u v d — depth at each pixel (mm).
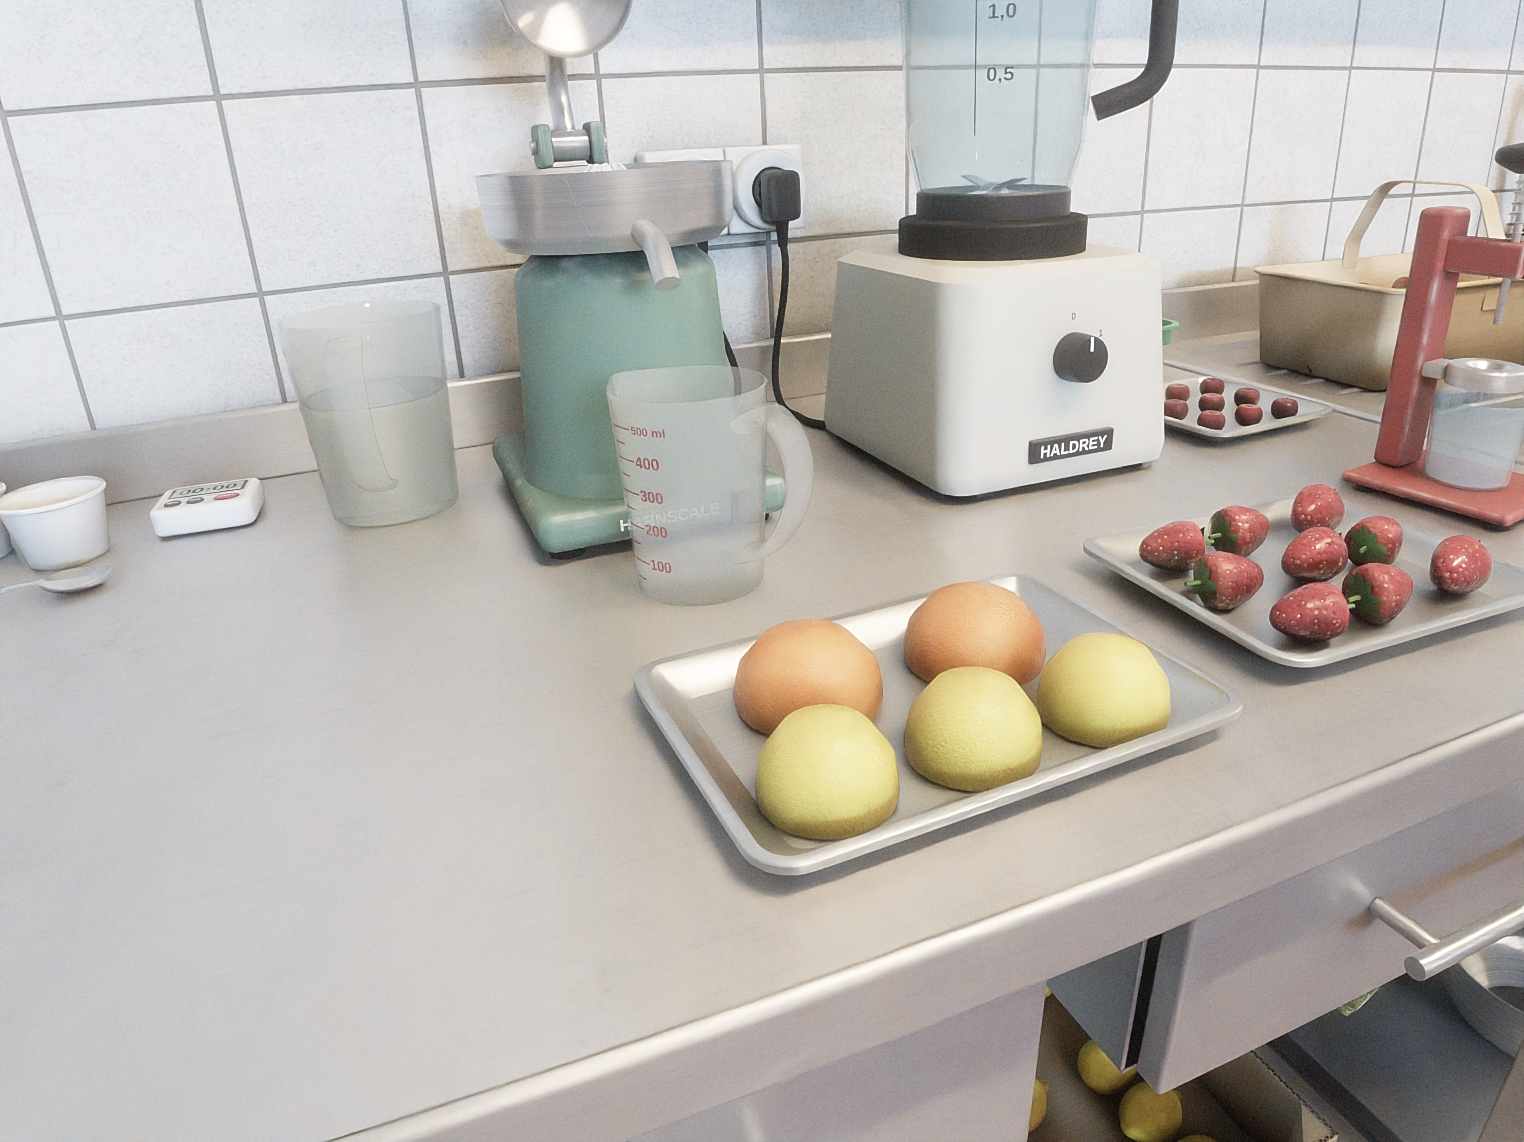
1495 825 499
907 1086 386
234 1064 289
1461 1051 1038
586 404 617
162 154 728
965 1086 401
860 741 373
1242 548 571
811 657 432
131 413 785
